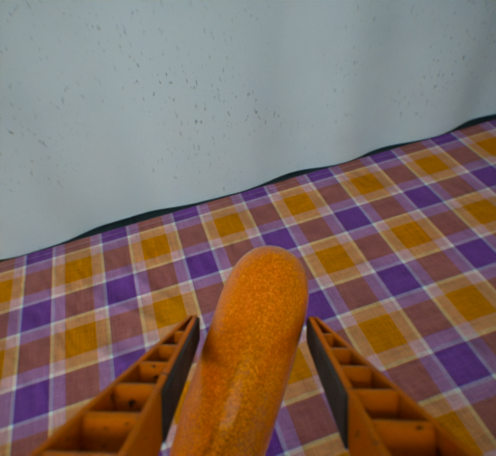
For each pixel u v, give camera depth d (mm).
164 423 106
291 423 388
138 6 413
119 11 413
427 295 467
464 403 384
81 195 561
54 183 530
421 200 572
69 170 528
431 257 503
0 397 439
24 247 578
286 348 158
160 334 471
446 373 404
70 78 449
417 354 421
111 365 451
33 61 426
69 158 517
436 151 642
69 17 408
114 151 530
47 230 571
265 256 177
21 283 549
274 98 540
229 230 574
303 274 178
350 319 457
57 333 487
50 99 458
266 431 145
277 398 151
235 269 180
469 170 604
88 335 481
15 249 575
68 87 455
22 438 406
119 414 93
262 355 152
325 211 578
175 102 497
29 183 513
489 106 679
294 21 477
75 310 508
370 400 103
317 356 144
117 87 471
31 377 451
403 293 472
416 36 537
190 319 174
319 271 507
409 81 585
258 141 576
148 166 560
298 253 531
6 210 528
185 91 490
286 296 166
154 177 575
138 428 86
